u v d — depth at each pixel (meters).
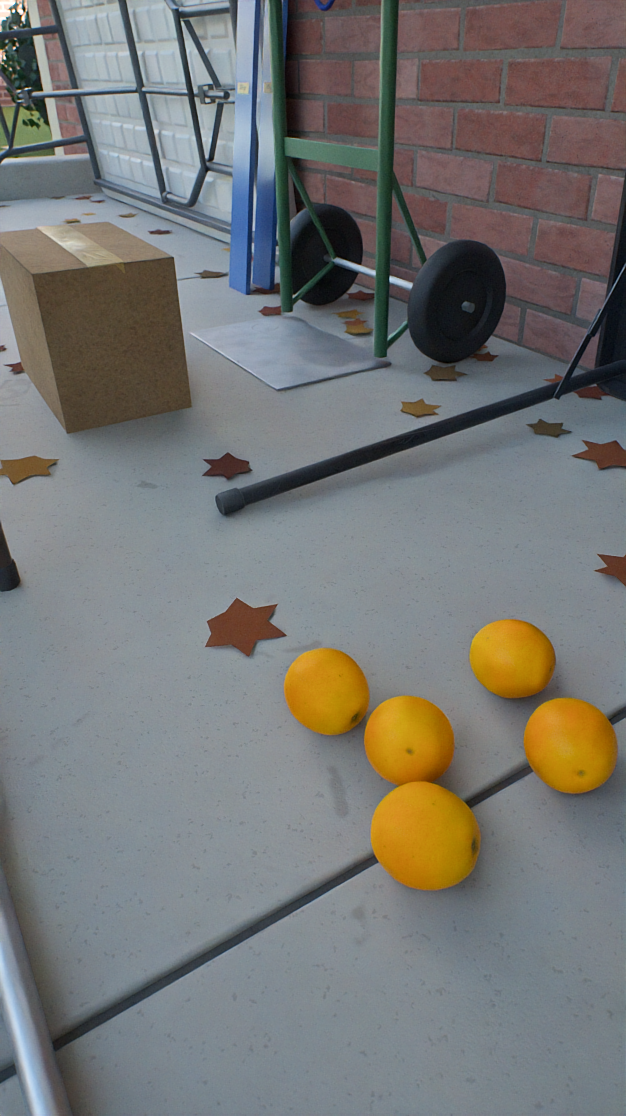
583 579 0.760
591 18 1.062
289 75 1.736
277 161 1.367
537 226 1.257
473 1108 0.378
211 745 0.580
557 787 0.518
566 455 0.996
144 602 0.735
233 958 0.443
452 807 0.456
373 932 0.455
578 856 0.497
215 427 1.083
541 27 1.137
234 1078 0.391
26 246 1.086
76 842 0.510
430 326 1.221
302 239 1.506
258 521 0.861
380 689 0.630
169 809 0.531
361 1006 0.419
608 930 0.454
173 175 2.327
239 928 0.461
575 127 1.135
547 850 0.501
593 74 1.086
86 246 1.074
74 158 2.951
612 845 0.503
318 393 1.190
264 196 1.652
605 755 0.504
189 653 0.671
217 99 1.907
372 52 1.475
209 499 0.906
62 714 0.610
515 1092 0.384
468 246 1.193
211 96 1.843
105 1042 0.406
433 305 1.205
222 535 0.837
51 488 0.933
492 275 1.242
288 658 0.664
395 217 1.565
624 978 0.431
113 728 0.596
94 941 0.452
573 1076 0.390
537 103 1.182
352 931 0.456
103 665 0.659
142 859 0.498
